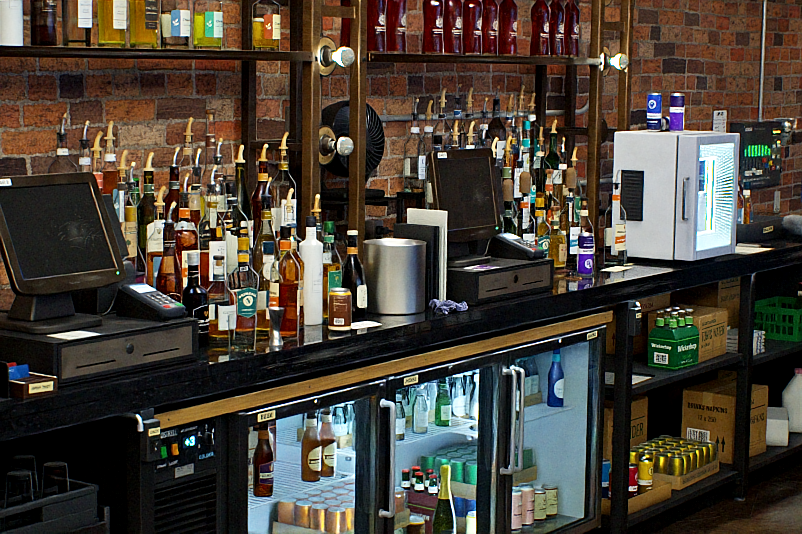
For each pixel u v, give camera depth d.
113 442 4.364
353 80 5.513
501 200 5.748
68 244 4.158
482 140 6.351
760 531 6.755
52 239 4.123
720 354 7.092
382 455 5.102
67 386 3.997
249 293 4.719
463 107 6.603
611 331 7.070
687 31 8.123
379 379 5.083
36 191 4.136
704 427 7.400
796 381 7.994
